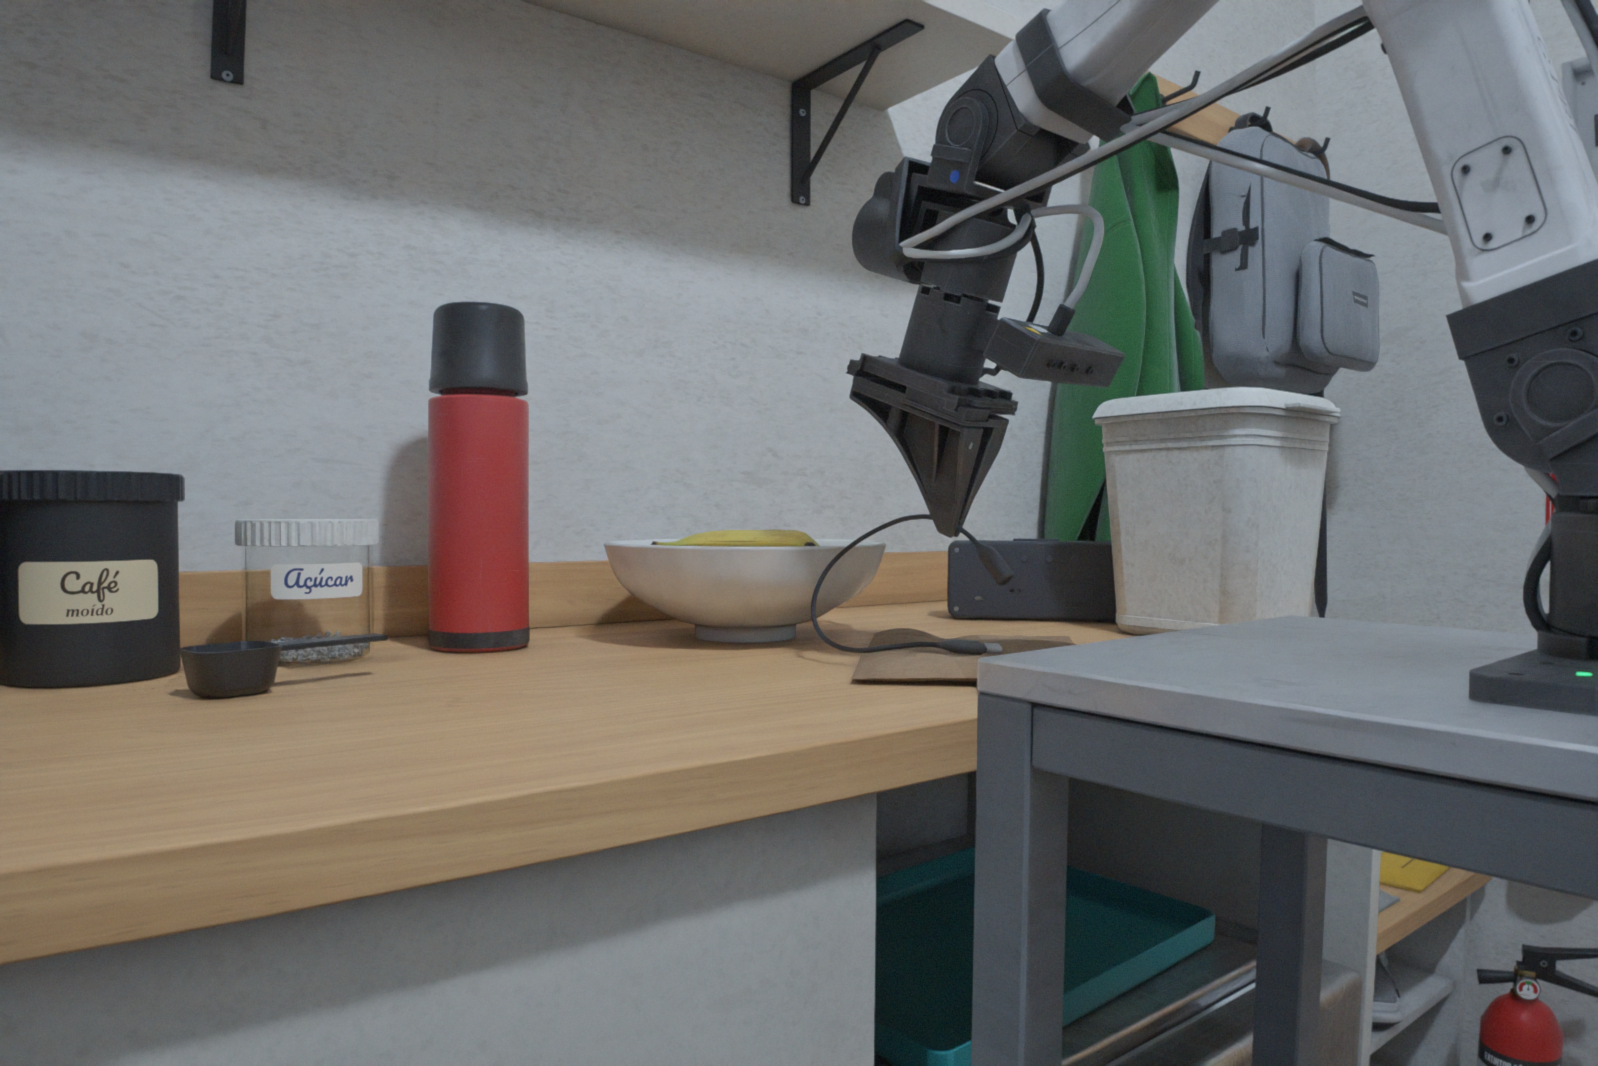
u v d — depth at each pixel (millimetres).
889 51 1002
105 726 476
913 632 815
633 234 974
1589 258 370
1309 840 614
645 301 983
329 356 811
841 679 640
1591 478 364
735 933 461
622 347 969
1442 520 1632
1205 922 843
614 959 425
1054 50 564
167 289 739
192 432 752
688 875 446
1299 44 509
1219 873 983
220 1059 334
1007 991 446
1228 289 1456
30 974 301
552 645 795
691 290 1014
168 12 732
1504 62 397
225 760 416
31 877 285
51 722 482
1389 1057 1649
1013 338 576
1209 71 1571
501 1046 395
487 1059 391
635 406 979
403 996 372
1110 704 404
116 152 716
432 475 751
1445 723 310
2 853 294
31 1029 301
